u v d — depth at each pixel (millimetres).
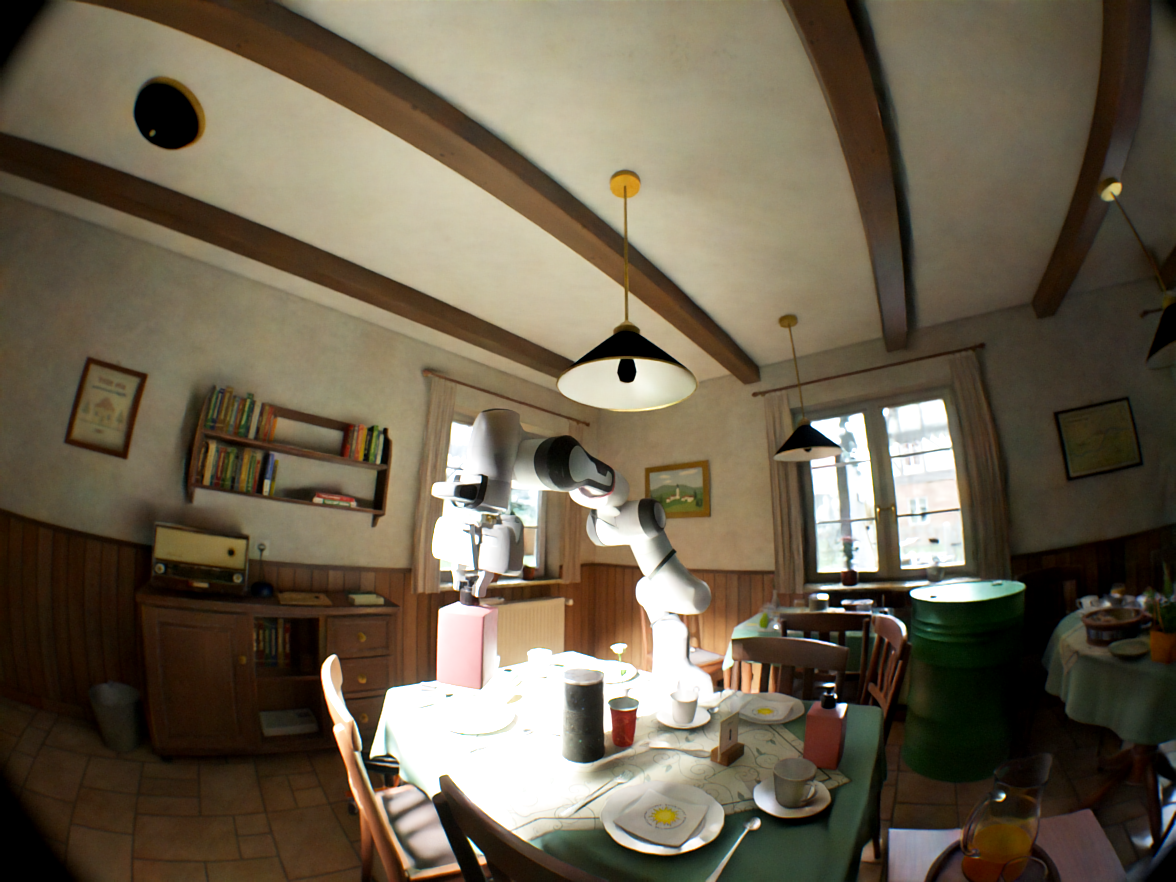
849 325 2261
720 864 348
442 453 2505
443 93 936
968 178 1033
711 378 3222
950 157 974
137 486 1113
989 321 1860
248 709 1064
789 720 771
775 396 2731
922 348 2158
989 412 1742
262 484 1653
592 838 431
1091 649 570
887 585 2017
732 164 1226
